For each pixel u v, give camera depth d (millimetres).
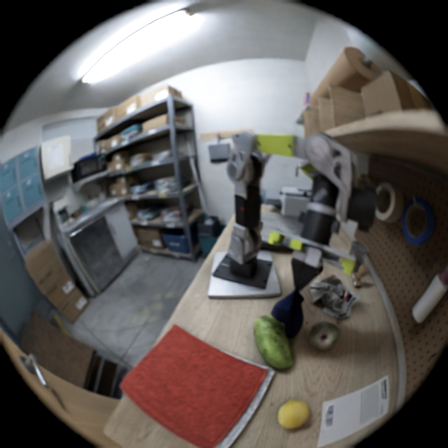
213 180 1818
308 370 220
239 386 204
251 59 876
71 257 1122
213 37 479
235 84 1123
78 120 1052
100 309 1252
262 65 900
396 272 253
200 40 509
